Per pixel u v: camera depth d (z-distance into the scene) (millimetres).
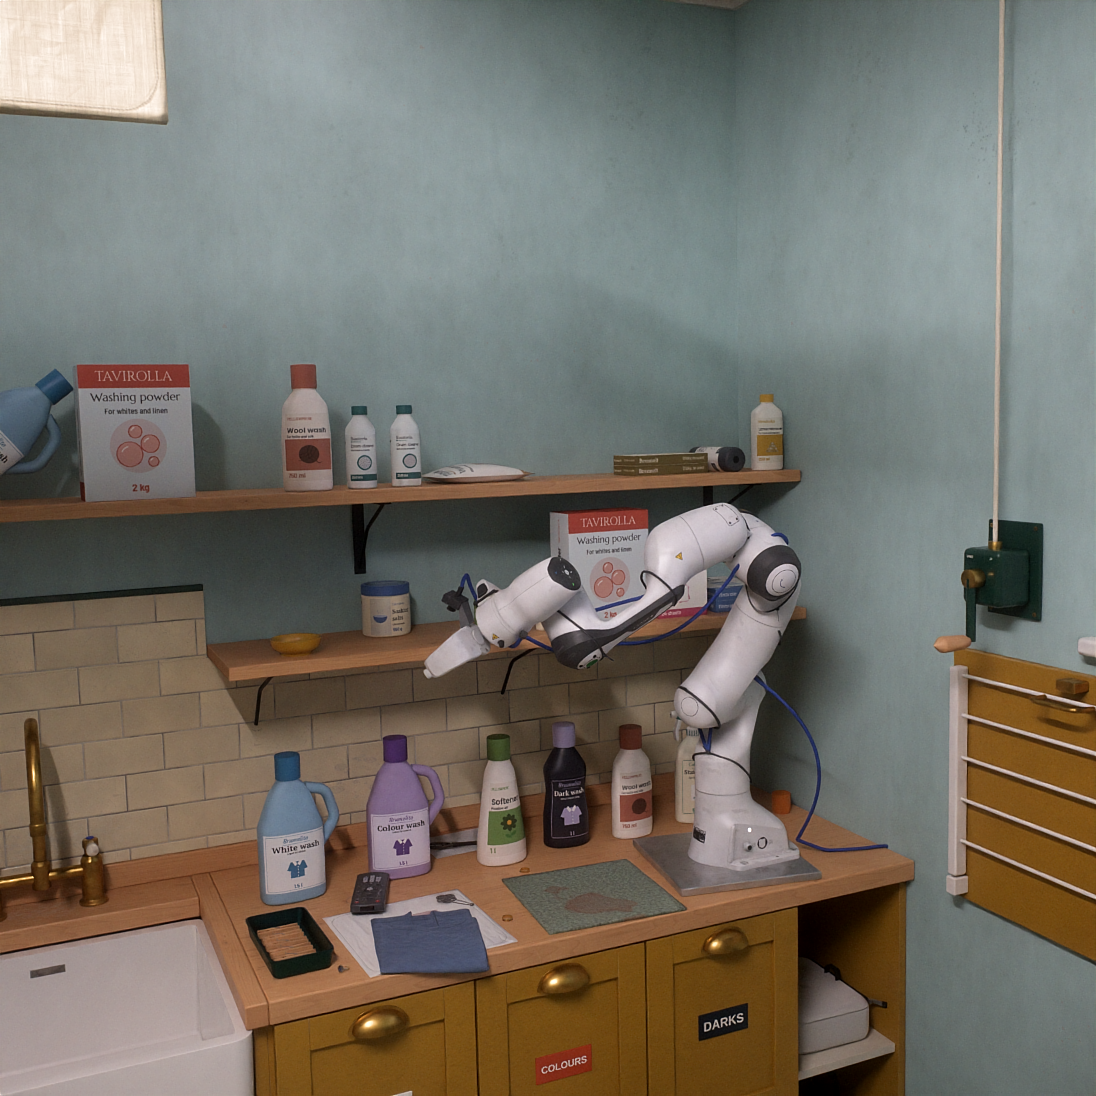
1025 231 2033
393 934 2079
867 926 2512
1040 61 1981
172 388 2129
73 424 2263
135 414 2105
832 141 2484
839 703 2583
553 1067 2098
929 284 2251
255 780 2453
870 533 2453
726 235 2816
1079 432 1957
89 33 1110
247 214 2363
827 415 2557
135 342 2296
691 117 2752
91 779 2320
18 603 2240
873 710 2480
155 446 2124
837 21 2445
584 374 2694
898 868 2372
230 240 2353
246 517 2410
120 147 2257
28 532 2246
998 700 2134
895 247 2330
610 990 2136
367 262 2469
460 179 2537
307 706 2485
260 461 2412
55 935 2194
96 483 2085
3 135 2175
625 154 2691
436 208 2521
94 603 2297
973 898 2223
